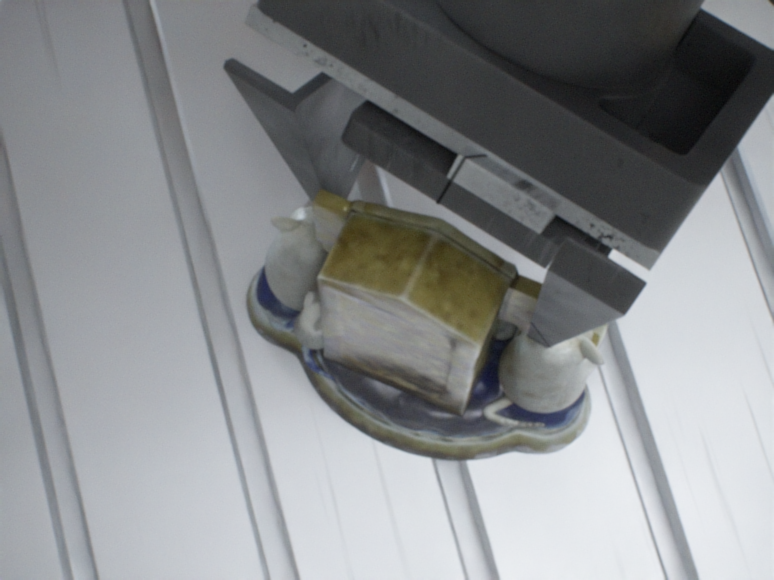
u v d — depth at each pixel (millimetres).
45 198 515
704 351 503
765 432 495
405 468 491
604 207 302
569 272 313
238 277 508
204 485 488
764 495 490
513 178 306
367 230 381
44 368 511
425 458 492
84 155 520
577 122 294
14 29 533
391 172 315
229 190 517
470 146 309
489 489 489
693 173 294
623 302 311
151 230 512
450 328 374
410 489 489
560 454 493
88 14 535
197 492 488
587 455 493
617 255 512
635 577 482
